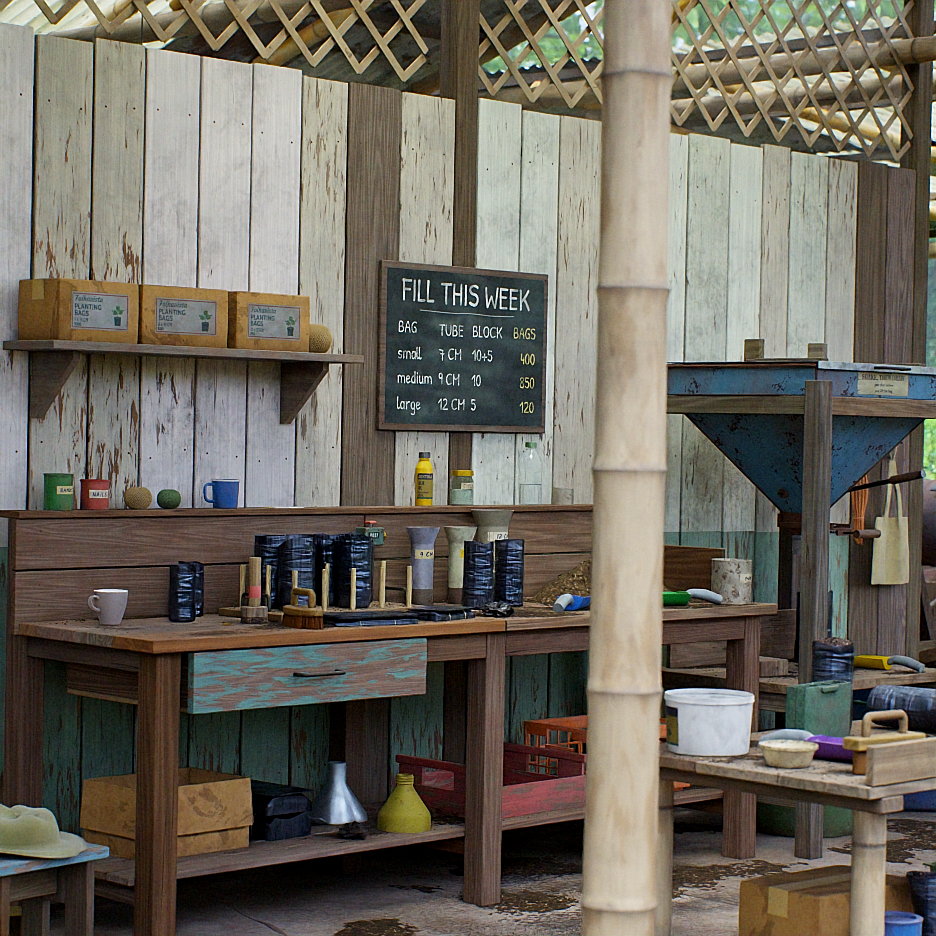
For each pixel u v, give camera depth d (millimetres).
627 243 3311
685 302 7546
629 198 3310
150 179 6042
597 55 30837
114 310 5734
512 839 7016
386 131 6611
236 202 6241
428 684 6779
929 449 15698
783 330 7894
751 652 6765
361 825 5894
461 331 6813
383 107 6601
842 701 4618
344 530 6349
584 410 7214
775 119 11571
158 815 5288
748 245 7752
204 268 6171
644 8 3305
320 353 6170
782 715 7783
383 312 6597
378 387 6599
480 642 5993
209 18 7801
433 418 6743
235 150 6234
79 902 5093
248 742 6316
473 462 6885
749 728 4439
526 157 7008
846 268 8131
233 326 6006
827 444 6787
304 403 6317
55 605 5700
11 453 5768
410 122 6674
